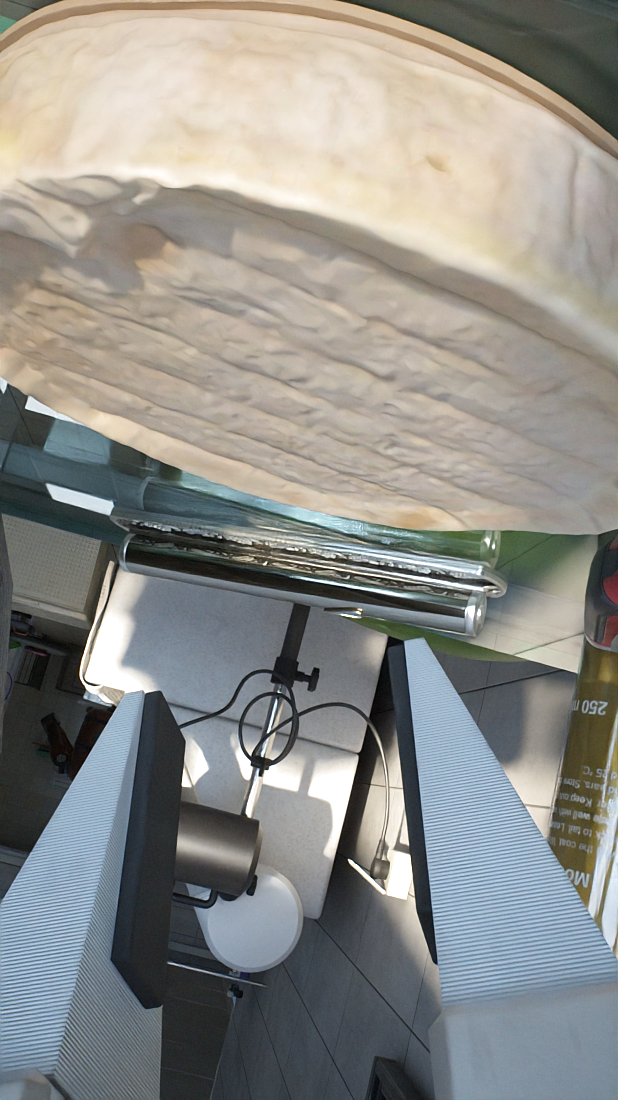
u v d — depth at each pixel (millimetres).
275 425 199
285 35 126
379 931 2263
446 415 173
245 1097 3457
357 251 130
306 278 139
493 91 127
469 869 88
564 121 134
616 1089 68
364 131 120
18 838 12808
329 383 172
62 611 3923
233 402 194
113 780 108
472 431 177
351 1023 2280
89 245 144
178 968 8511
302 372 170
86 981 89
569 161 129
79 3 137
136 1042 97
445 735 102
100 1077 88
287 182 119
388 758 2691
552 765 1508
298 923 2213
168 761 117
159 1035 104
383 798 2613
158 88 124
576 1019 71
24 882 98
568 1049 70
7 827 12817
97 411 220
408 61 126
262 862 2545
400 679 113
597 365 142
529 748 1628
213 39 127
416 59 127
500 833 90
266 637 2657
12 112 133
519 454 181
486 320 138
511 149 125
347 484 226
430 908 92
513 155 124
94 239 143
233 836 2039
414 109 122
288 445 208
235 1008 4397
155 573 437
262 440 211
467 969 80
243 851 2029
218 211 128
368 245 125
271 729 2243
